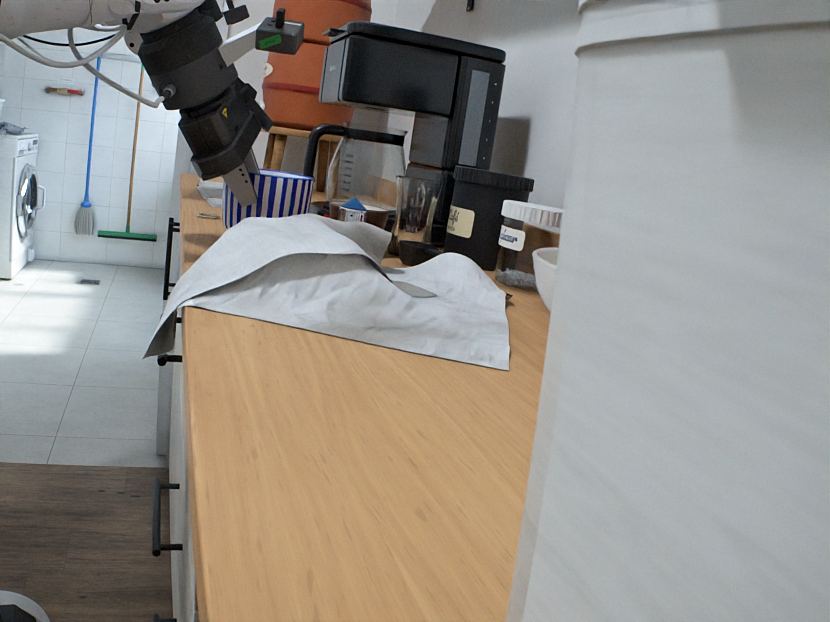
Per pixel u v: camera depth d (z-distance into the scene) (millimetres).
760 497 73
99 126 4166
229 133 693
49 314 3214
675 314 88
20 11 481
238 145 704
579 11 112
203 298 518
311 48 1461
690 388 85
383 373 430
